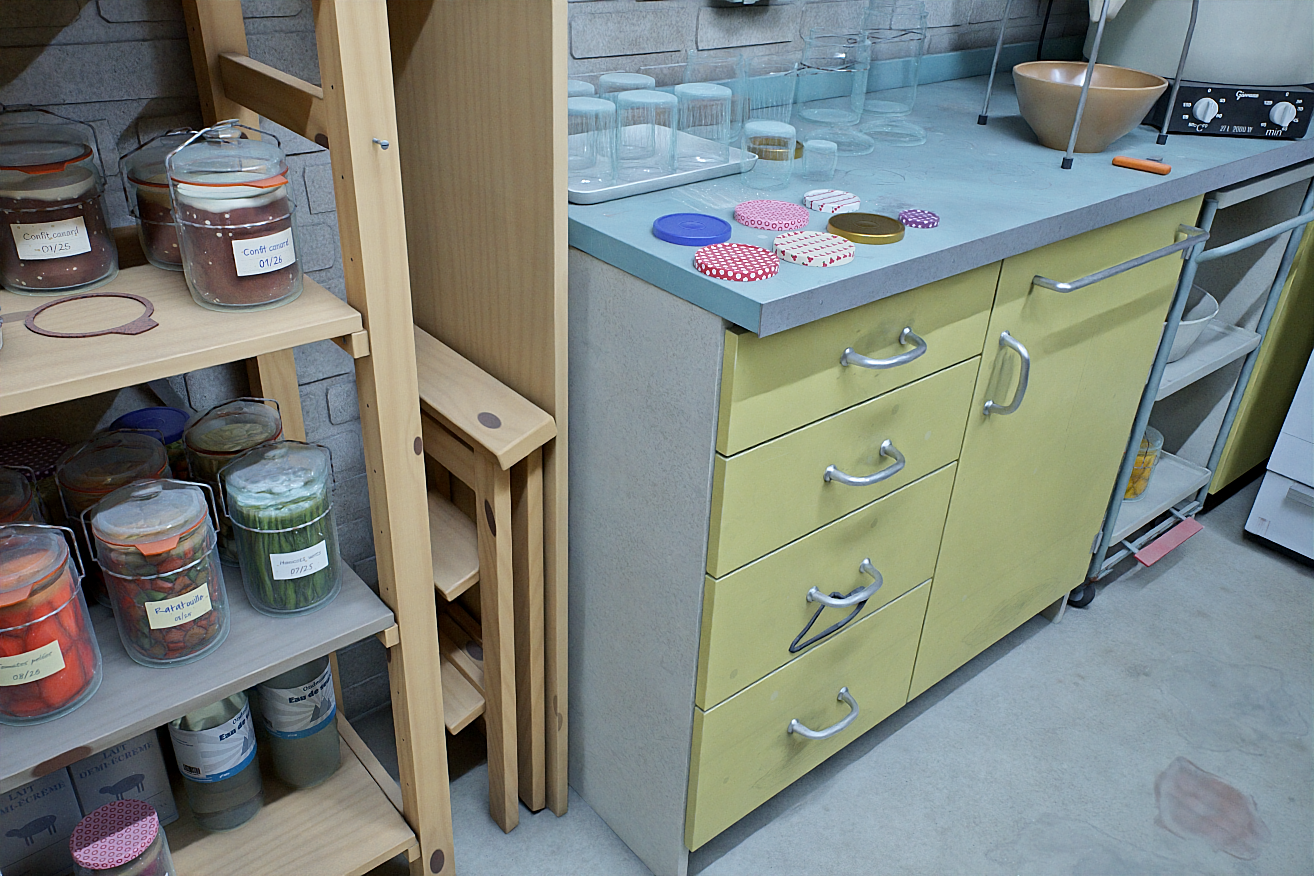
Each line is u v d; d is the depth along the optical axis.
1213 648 1.920
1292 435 2.048
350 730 1.505
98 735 0.959
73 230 0.933
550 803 1.519
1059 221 1.228
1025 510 1.598
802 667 1.339
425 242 1.306
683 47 1.551
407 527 1.084
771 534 1.165
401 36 1.201
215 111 1.103
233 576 1.170
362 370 1.003
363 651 1.620
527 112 1.052
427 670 1.189
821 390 1.114
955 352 1.265
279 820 1.310
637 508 1.202
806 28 1.697
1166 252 1.430
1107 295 1.475
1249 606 2.037
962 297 1.224
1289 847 1.536
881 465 1.261
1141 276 1.523
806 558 1.235
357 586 1.164
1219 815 1.580
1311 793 1.628
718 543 1.108
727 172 1.297
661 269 1.036
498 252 1.176
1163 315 1.635
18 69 1.028
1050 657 1.876
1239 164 1.497
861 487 1.251
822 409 1.130
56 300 0.940
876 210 1.206
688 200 1.207
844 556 1.293
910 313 1.165
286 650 1.068
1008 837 1.524
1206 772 1.654
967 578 1.561
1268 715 1.774
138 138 1.123
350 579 1.174
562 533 1.272
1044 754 1.669
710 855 1.471
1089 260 1.395
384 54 0.865
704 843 1.359
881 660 1.483
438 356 1.308
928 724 1.714
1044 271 1.327
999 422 1.419
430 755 1.251
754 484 1.104
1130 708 1.771
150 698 1.002
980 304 1.257
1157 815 1.574
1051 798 1.591
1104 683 1.823
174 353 0.862
